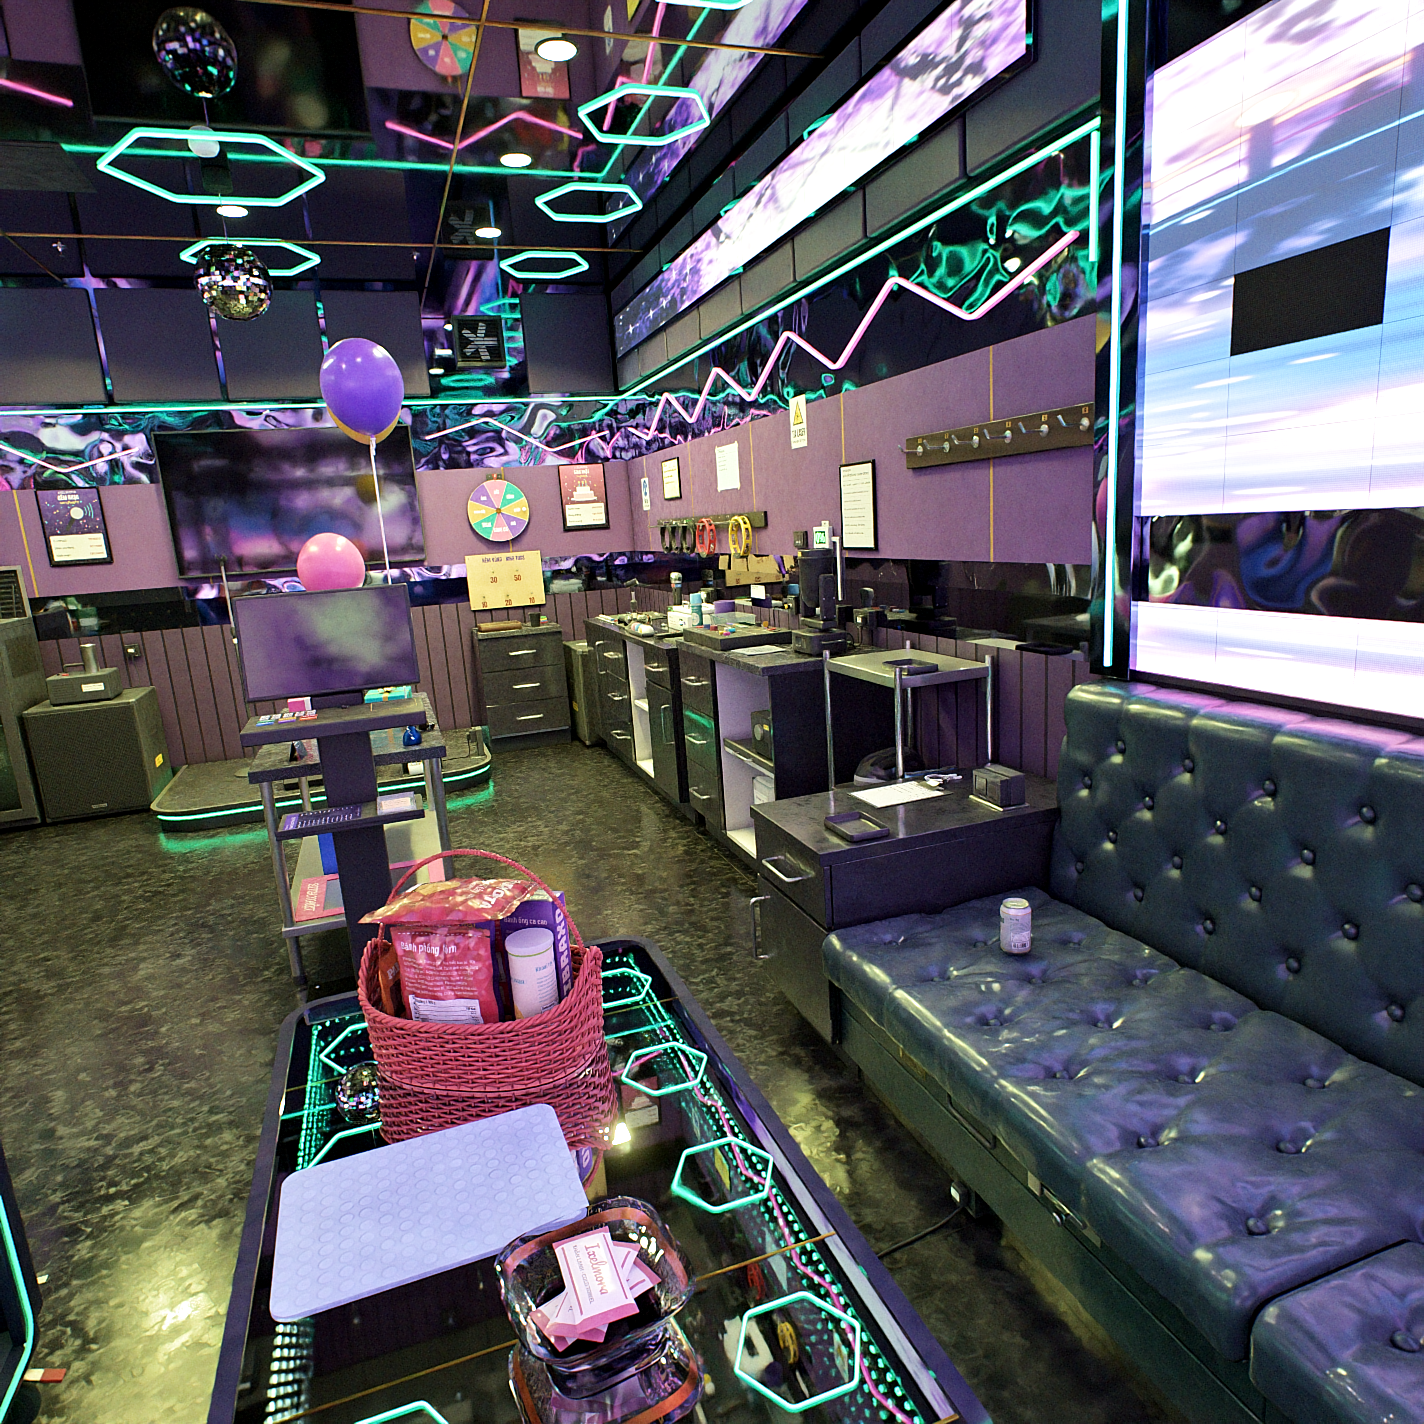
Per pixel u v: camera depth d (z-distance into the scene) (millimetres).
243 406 5627
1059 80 2246
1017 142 2412
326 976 3136
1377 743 1661
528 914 1461
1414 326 1614
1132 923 2183
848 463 3517
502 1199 1162
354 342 2819
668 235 4972
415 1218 1140
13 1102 2525
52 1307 1819
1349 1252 1222
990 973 1991
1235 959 1911
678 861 3971
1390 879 1615
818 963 2333
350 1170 1235
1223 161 1912
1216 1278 1205
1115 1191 1366
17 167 3665
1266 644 1968
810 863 2296
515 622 6209
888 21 2864
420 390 5918
